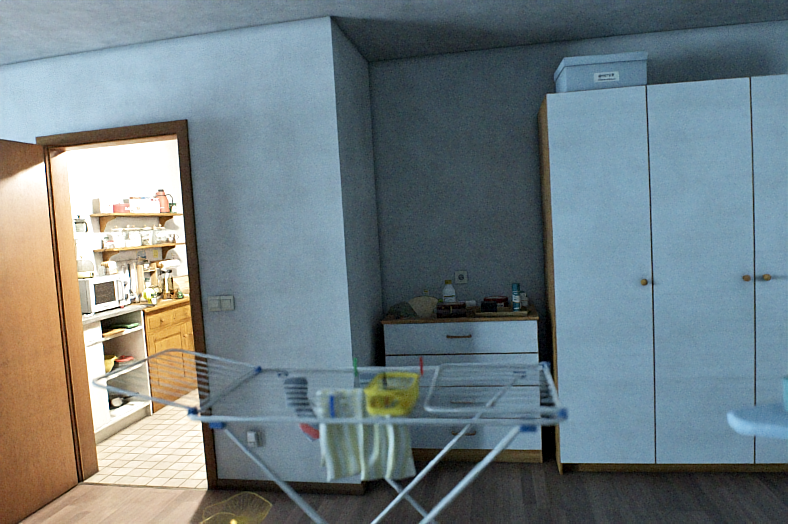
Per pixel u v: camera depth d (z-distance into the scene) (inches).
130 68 117.08
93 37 110.53
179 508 112.95
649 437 113.60
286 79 111.01
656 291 111.15
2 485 105.96
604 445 115.40
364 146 133.12
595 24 121.60
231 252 116.10
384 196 143.56
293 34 110.02
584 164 111.78
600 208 111.88
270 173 113.17
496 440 125.39
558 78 124.19
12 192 112.07
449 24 117.10
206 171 115.70
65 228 126.49
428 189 141.36
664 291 110.87
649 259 110.92
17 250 112.74
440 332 125.78
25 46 112.28
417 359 127.24
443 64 138.20
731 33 125.66
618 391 114.04
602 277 112.87
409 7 106.43
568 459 117.00
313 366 114.77
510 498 109.62
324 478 116.33
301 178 112.06
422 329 126.48
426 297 128.20
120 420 161.41
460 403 126.22
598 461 115.89
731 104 105.86
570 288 114.20
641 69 113.52
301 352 115.01
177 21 105.67
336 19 110.42
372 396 62.94
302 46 109.88
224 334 117.88
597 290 113.25
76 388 127.41
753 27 124.69
